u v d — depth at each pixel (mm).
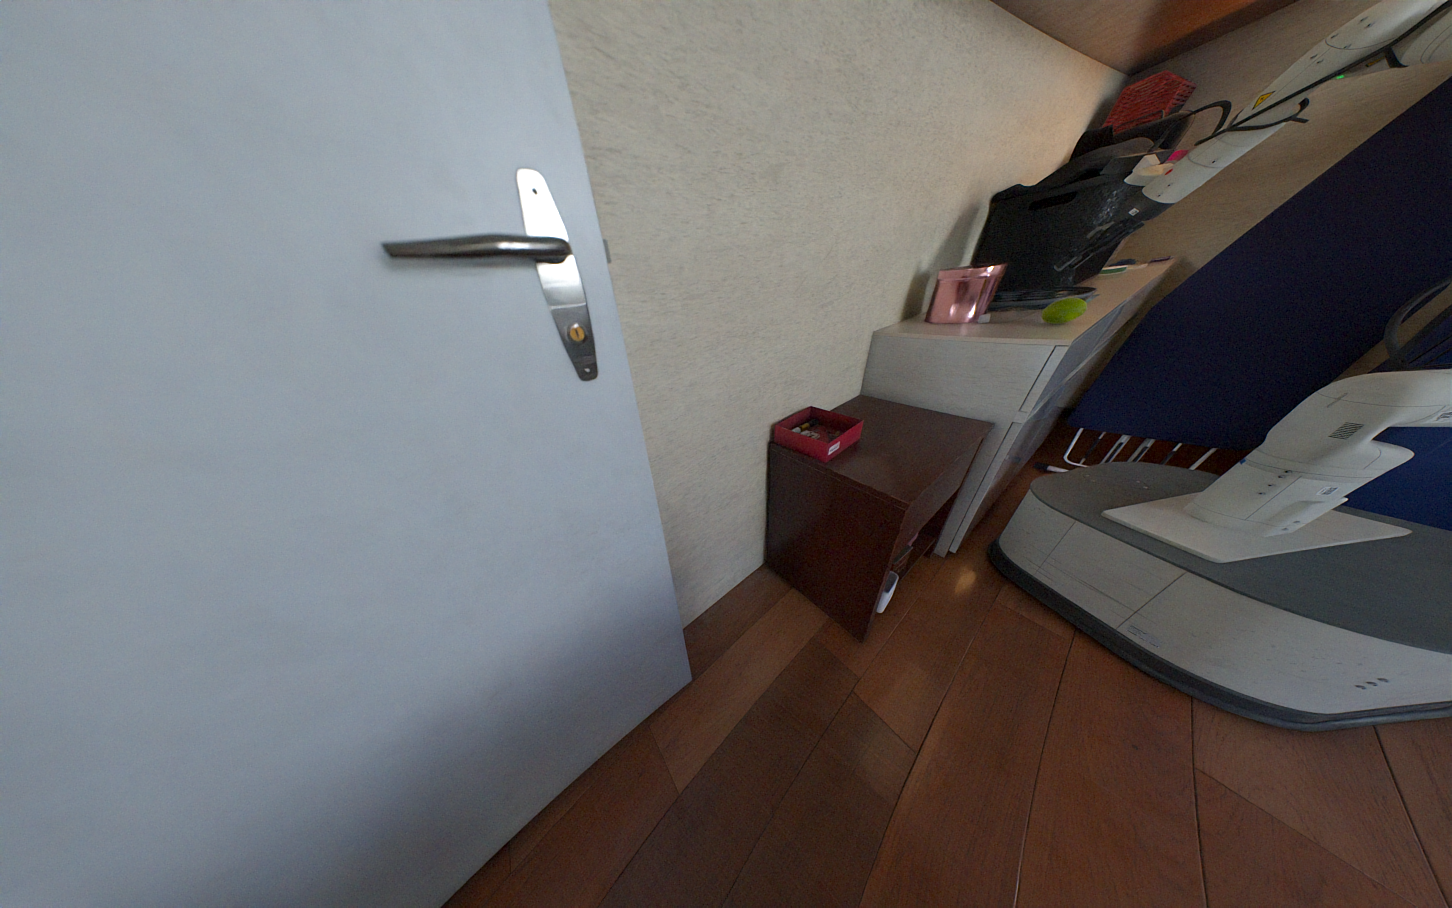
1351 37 722
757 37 503
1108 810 677
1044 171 1395
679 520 784
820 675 851
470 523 380
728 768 717
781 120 570
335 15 231
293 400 274
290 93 231
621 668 658
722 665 887
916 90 755
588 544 486
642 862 632
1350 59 726
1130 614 841
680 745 754
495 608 443
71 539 261
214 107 224
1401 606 696
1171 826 670
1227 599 726
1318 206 1232
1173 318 1338
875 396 1111
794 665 875
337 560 330
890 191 830
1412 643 647
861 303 940
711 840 643
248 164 232
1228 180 1437
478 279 300
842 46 599
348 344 276
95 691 298
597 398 403
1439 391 663
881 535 717
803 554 966
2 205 213
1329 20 1309
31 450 242
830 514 815
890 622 958
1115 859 636
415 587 377
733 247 597
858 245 830
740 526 976
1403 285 1150
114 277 229
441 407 322
